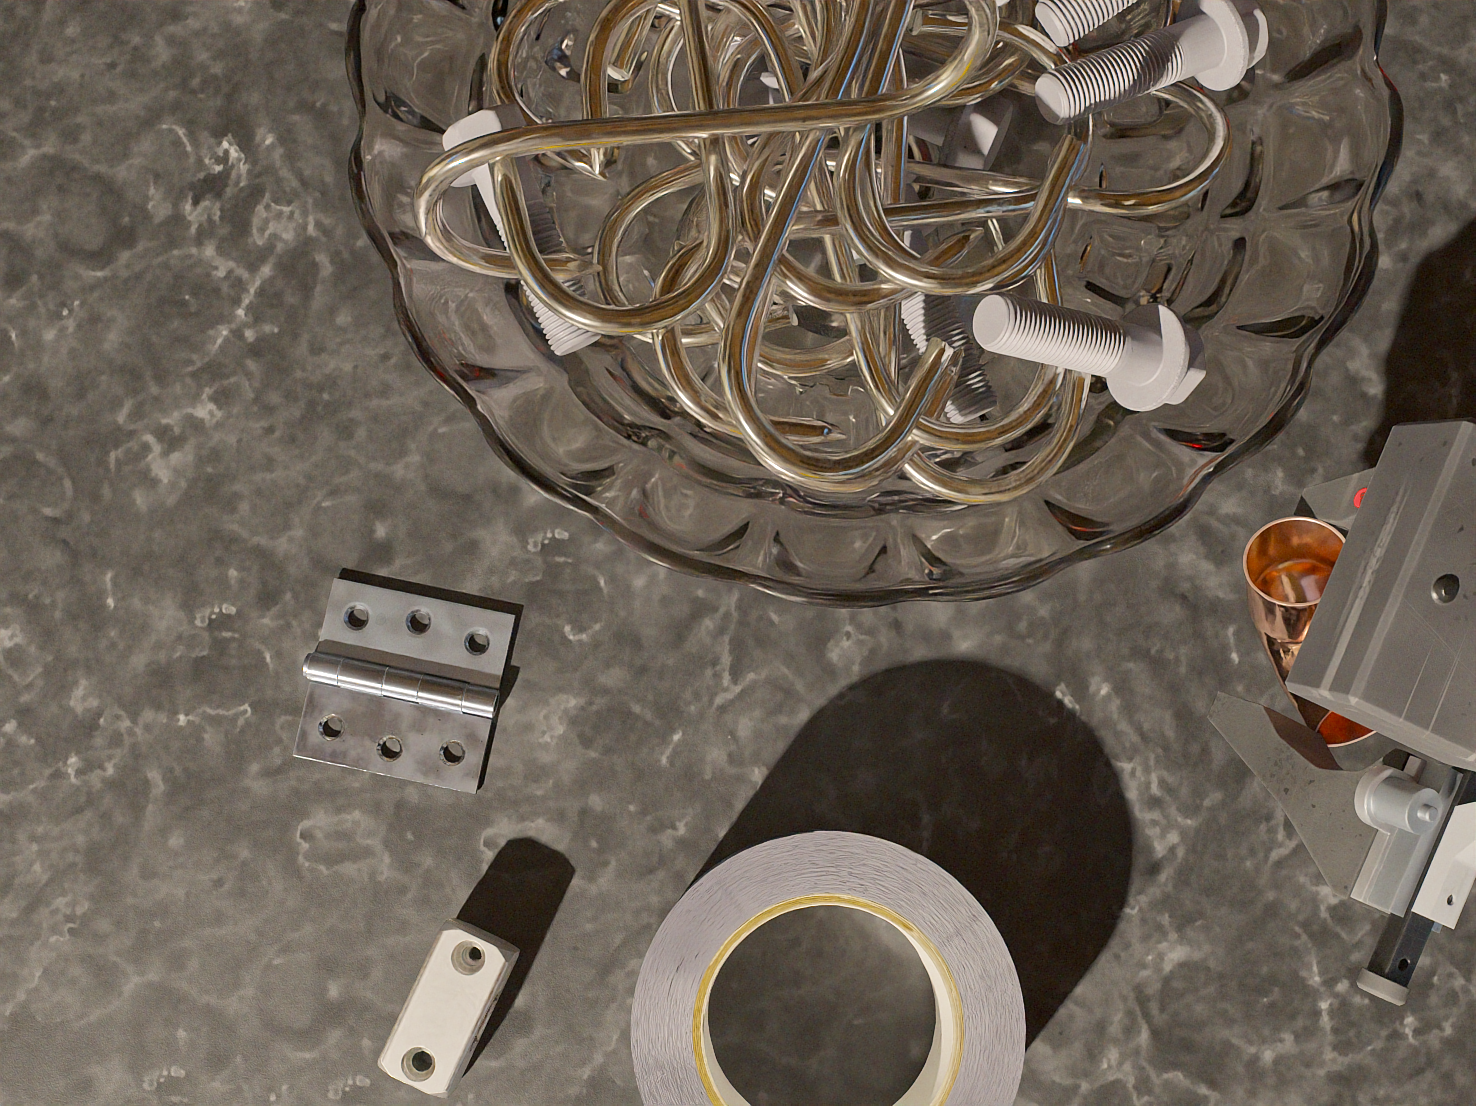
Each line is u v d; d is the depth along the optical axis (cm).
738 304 40.0
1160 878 60.5
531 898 60.4
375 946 60.2
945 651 61.5
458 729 60.9
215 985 60.0
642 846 60.6
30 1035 59.8
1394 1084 59.6
